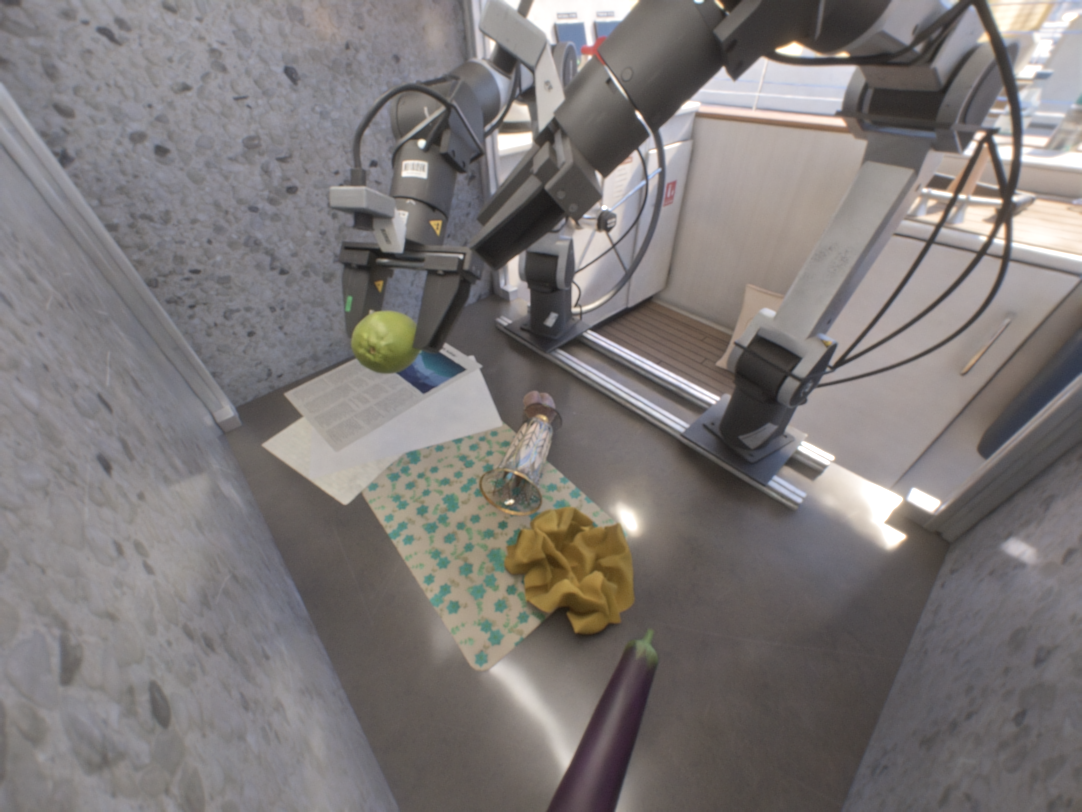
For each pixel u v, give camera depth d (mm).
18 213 339
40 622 121
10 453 153
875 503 545
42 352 228
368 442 654
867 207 412
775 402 524
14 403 174
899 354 1030
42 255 332
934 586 462
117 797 110
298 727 251
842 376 1156
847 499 551
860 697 392
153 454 298
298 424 693
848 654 418
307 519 557
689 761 363
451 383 754
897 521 524
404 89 320
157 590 192
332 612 467
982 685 281
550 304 774
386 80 647
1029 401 806
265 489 597
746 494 562
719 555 500
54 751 102
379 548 522
